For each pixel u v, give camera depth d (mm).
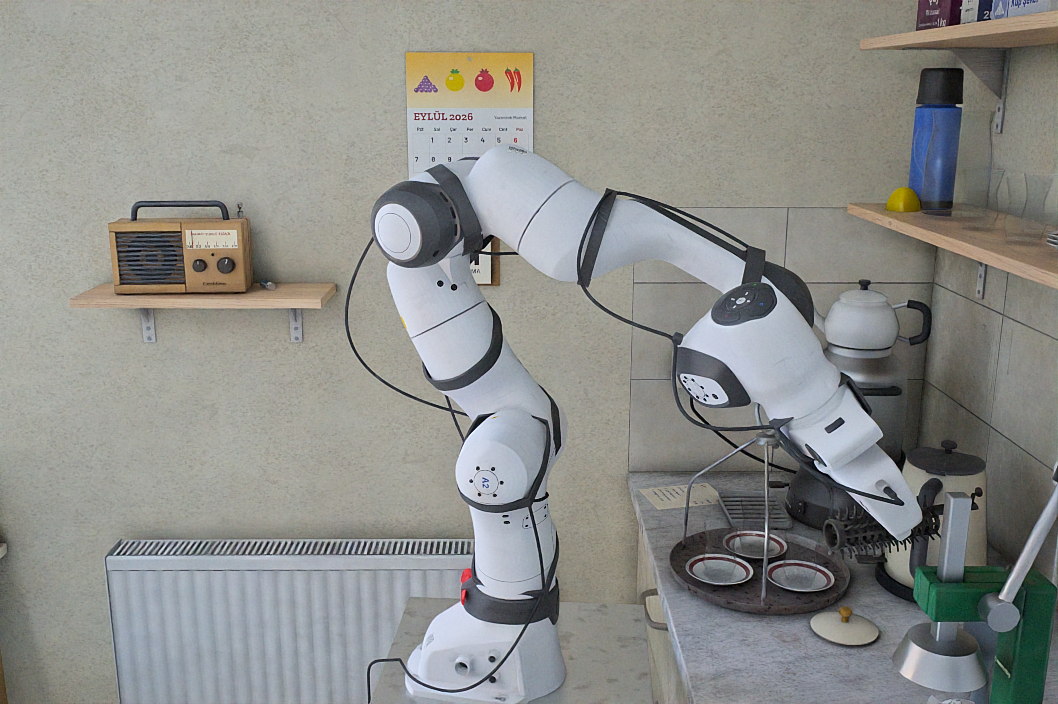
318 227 2009
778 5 1917
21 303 2041
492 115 1957
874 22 1926
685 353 1121
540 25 1921
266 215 2003
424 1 1909
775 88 1953
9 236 2008
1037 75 1639
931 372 2060
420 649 1491
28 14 1908
